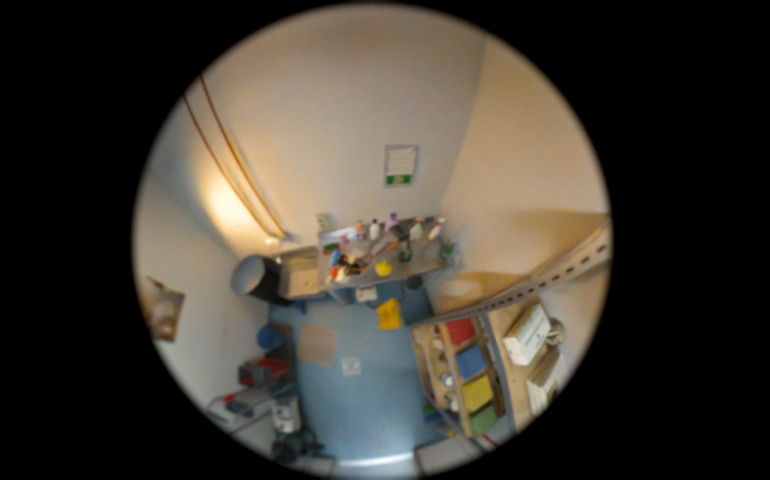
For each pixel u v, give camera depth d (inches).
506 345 10.35
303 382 41.35
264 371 29.74
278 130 18.56
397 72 13.75
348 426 29.20
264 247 45.35
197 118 8.37
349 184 33.13
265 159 22.25
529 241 15.83
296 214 37.05
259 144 19.23
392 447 21.48
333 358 49.86
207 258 29.98
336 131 22.04
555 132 6.09
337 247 44.48
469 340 24.09
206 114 9.05
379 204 40.45
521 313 12.54
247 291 35.60
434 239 46.07
